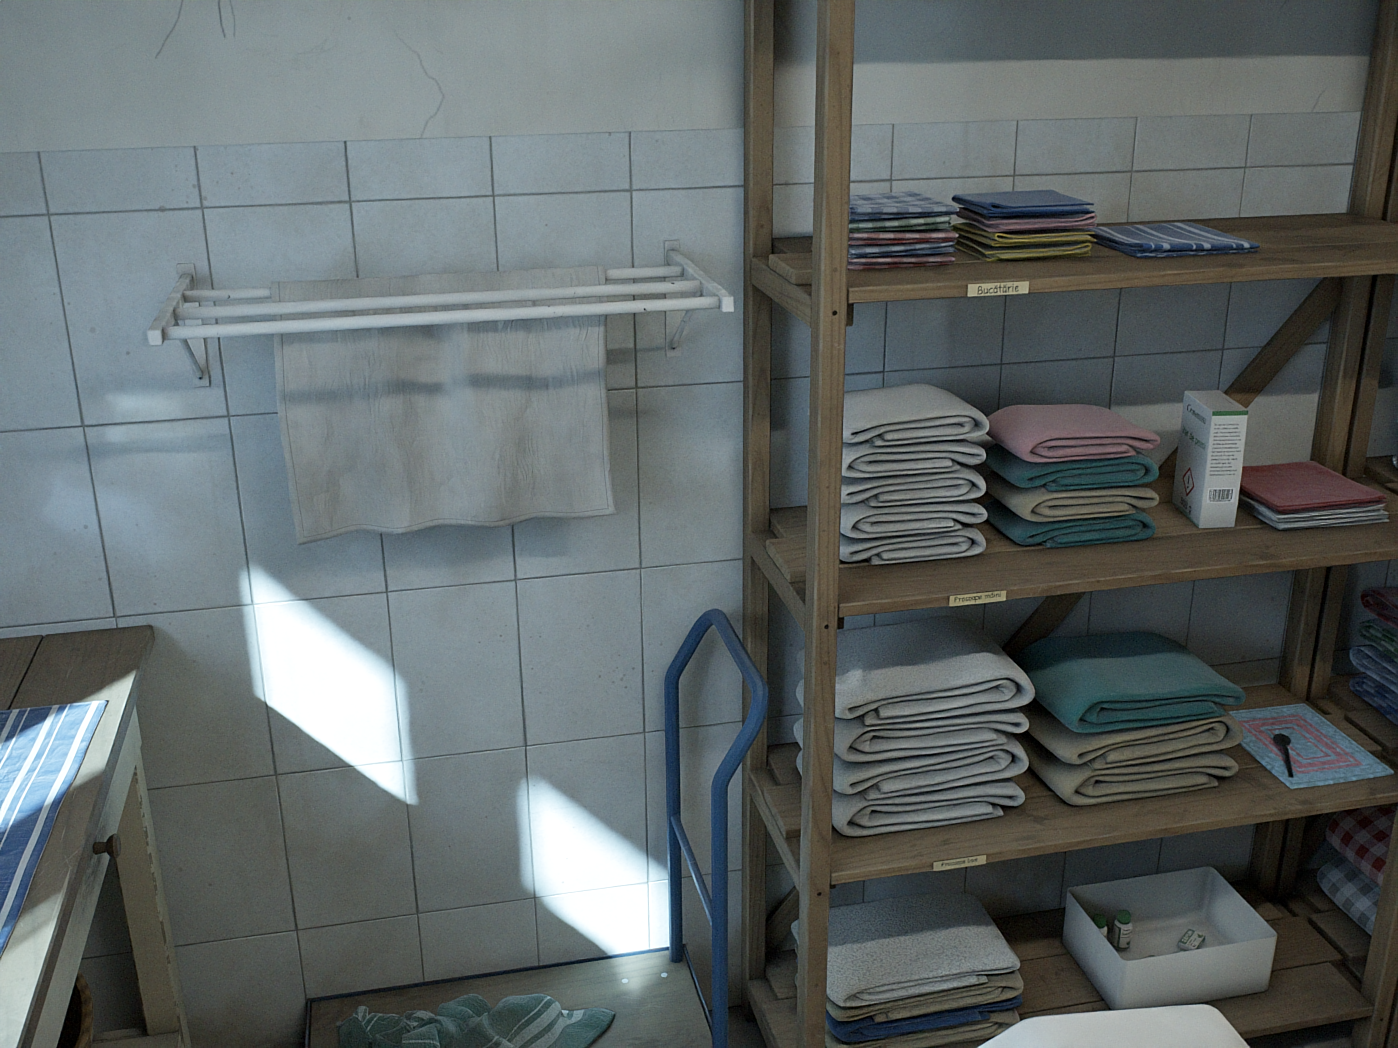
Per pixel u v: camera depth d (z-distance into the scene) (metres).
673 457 2.266
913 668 2.209
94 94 1.903
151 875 2.198
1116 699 2.236
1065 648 2.380
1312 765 2.389
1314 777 2.353
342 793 2.343
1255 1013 2.465
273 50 1.933
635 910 2.550
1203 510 2.211
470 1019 2.294
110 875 2.303
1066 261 1.968
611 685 2.382
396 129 2.003
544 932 2.524
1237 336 2.414
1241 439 2.175
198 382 2.058
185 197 1.973
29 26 1.858
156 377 2.048
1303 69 2.271
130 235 1.974
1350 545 2.151
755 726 2.009
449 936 2.484
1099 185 2.264
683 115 2.084
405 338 1.968
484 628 2.297
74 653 2.062
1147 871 2.783
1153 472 2.140
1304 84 2.281
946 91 2.157
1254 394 2.437
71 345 2.008
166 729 2.237
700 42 2.053
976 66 2.154
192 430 2.086
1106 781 2.292
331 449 2.008
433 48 1.977
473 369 1.994
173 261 1.999
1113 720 2.244
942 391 2.134
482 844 2.434
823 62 1.710
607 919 2.543
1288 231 2.193
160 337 1.685
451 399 2.017
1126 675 2.313
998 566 2.086
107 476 2.081
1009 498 2.156
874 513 2.062
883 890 2.656
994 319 2.305
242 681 2.237
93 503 2.091
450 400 2.018
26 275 1.963
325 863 2.381
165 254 1.993
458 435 2.031
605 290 1.907
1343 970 2.599
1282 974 2.561
